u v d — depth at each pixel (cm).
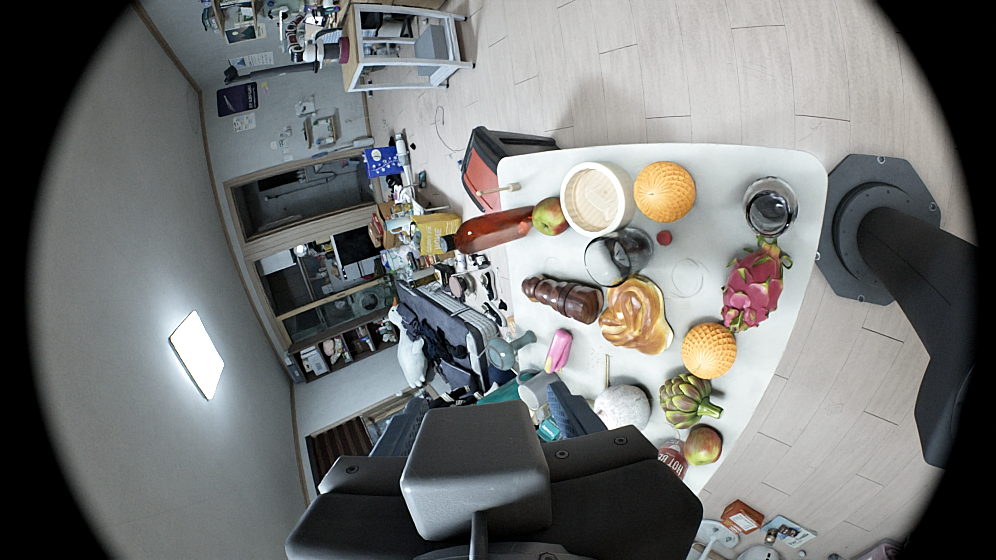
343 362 389.0
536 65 114.7
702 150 29.1
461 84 162.6
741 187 26.9
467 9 127.1
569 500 6.0
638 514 5.0
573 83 105.4
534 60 114.0
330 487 6.7
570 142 121.3
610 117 100.5
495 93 143.7
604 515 5.2
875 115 26.9
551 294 54.8
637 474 6.4
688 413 35.2
